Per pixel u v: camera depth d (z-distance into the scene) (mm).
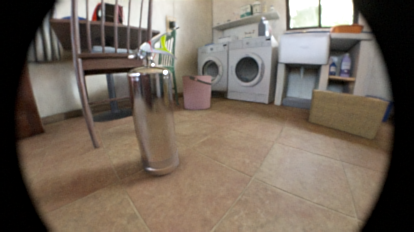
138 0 1240
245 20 1752
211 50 1813
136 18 1306
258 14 1530
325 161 405
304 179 337
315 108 807
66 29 548
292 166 404
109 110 1329
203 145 578
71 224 188
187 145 578
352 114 603
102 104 1289
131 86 296
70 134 664
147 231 214
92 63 466
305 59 1129
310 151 484
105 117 993
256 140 613
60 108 955
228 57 1713
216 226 233
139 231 211
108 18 681
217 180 368
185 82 1203
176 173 398
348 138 567
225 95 1888
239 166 429
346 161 383
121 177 362
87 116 479
